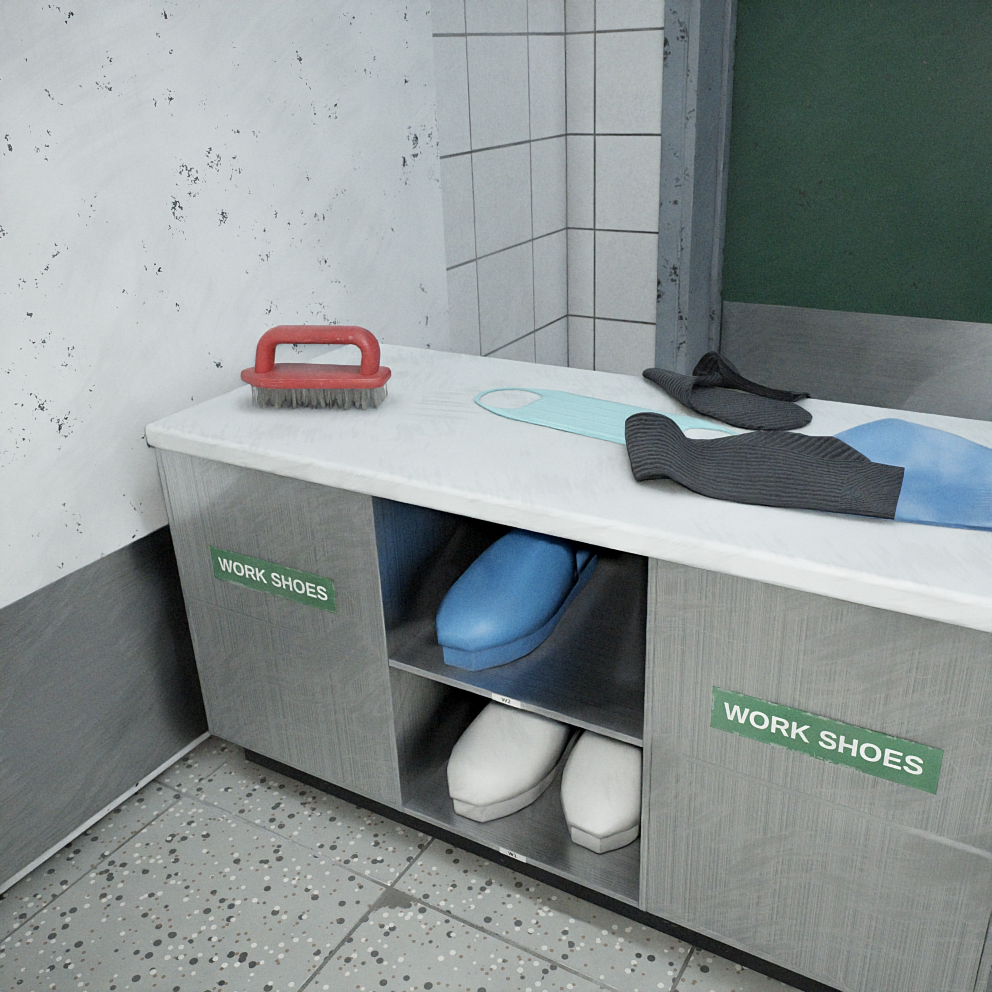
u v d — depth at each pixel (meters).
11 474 0.944
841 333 1.914
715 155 1.865
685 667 0.789
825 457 0.832
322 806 1.137
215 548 1.044
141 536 1.094
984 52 1.629
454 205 1.606
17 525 0.959
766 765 0.783
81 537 1.026
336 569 0.959
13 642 0.977
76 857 1.078
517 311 1.846
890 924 0.779
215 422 1.011
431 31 1.379
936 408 1.875
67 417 0.986
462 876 1.032
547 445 0.915
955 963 0.761
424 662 0.961
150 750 1.162
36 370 0.947
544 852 0.976
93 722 1.081
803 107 1.801
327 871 1.045
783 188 1.871
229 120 1.096
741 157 1.890
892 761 0.723
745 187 1.907
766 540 0.722
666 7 1.702
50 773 1.044
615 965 0.924
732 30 1.791
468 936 0.961
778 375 2.010
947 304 1.799
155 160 1.021
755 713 0.770
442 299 1.521
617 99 1.810
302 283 1.245
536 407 1.010
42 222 0.925
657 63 1.749
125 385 1.039
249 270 1.163
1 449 0.930
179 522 1.061
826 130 1.795
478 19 1.571
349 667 1.004
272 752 1.132
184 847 1.086
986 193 1.702
